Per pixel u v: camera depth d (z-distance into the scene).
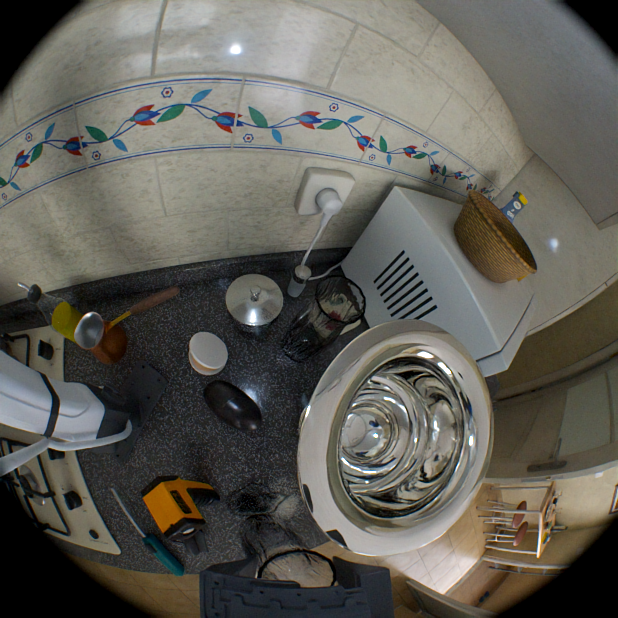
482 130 0.283
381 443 0.269
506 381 1.190
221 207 0.291
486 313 0.239
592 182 0.124
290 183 0.304
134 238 0.250
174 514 0.088
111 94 0.075
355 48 0.135
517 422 0.772
